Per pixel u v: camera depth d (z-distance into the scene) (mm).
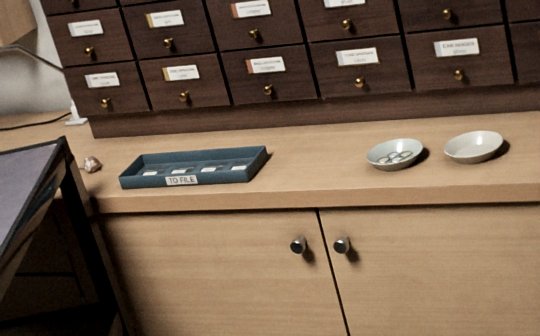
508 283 2133
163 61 2531
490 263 2129
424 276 2201
